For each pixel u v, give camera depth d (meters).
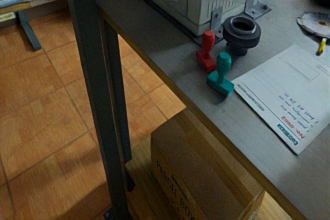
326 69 0.473
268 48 0.510
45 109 1.430
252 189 0.751
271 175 0.307
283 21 0.601
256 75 0.443
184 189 0.753
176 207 0.866
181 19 0.529
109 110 0.717
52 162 1.206
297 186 0.300
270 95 0.409
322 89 0.432
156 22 0.544
